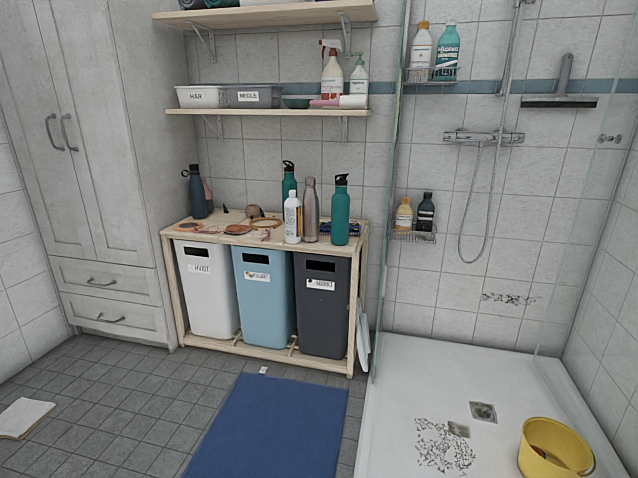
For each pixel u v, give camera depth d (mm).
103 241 1532
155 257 1520
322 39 1353
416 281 1714
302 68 1494
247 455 1205
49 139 1353
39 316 1652
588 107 1266
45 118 1386
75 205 1498
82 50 1242
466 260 1614
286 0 1236
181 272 1608
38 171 1493
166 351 1721
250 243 1431
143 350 1728
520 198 1462
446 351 1714
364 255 1703
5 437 1265
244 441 1255
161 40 1432
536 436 1198
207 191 1703
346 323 1504
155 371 1591
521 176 1432
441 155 1480
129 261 1536
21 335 1578
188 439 1268
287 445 1241
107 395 1459
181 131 1614
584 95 1284
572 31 1227
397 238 1660
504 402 1421
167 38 1465
